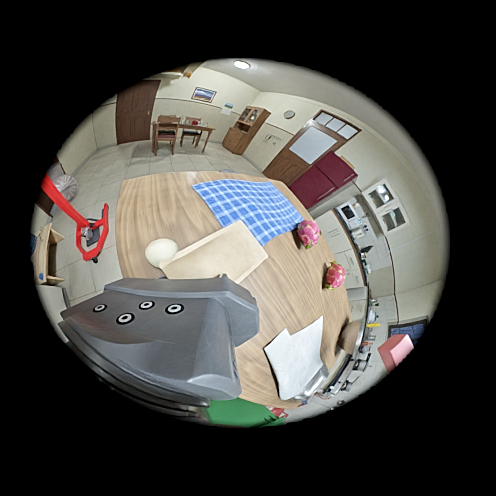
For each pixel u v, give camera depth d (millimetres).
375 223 984
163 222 163
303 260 289
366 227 1135
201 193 226
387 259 862
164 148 1427
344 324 289
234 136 2060
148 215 154
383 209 693
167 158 1324
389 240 802
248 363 108
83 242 390
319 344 182
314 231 260
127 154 928
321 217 1482
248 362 109
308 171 1211
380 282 982
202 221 199
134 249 124
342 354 410
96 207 542
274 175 2294
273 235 269
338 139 766
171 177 209
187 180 227
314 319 217
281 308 192
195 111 1105
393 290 675
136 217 141
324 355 166
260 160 2349
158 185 184
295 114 885
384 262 920
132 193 148
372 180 747
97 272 427
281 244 271
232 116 1637
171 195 191
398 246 646
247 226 243
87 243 407
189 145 1864
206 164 1674
